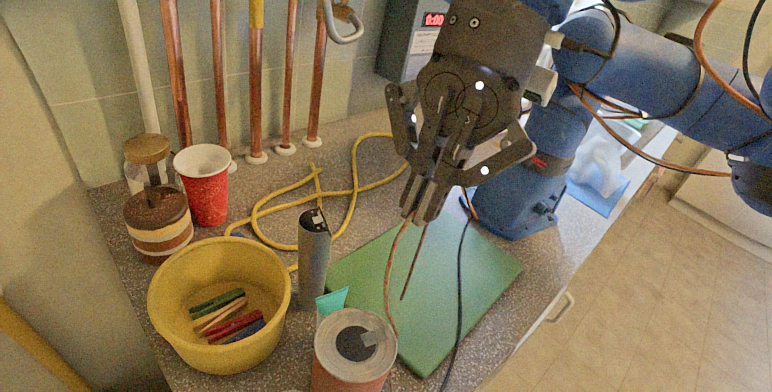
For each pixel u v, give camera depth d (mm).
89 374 762
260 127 646
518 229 668
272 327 356
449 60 258
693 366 1629
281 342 425
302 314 460
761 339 1869
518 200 640
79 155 503
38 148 467
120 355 799
